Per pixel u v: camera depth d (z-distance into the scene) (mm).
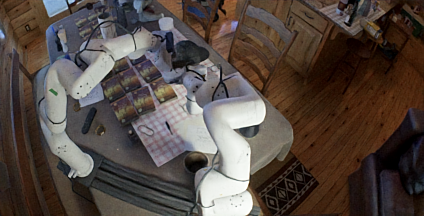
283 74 2530
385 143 1318
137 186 970
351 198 1585
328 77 2554
